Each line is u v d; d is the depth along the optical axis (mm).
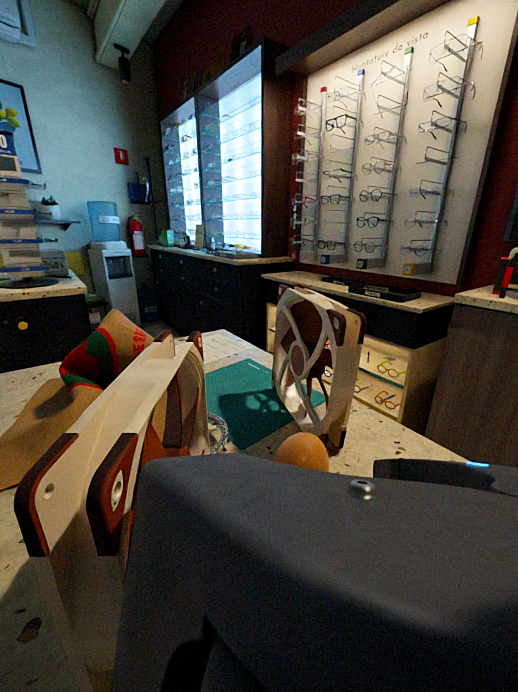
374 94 1471
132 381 138
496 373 1010
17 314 1177
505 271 1013
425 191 1238
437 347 1399
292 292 326
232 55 2250
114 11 2278
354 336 261
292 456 224
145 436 122
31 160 2686
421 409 1496
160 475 53
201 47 2594
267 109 1827
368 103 1504
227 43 2308
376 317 1361
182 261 2685
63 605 96
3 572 191
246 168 2369
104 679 122
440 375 1162
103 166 3188
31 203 2766
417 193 1403
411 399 1391
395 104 1403
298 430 329
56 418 287
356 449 302
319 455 224
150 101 3442
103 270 3120
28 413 346
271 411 360
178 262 2788
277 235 2131
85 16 2802
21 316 1186
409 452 299
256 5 1994
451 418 1161
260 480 50
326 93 1683
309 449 223
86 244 3212
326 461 229
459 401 1124
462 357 1085
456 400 1132
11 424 332
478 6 1105
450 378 1134
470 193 1238
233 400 382
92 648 105
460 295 1039
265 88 1783
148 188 3297
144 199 3569
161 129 3058
